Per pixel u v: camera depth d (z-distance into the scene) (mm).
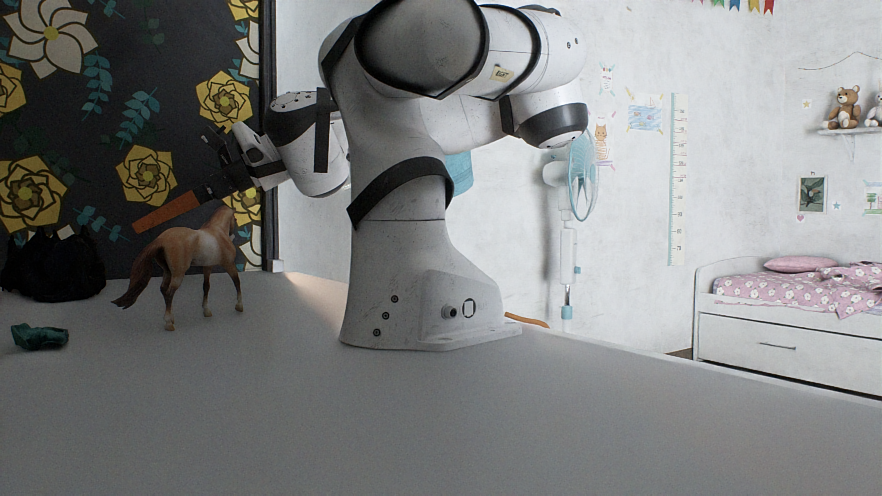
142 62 1421
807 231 4733
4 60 1283
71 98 1352
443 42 720
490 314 867
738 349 4099
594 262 3812
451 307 806
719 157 4415
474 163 3301
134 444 486
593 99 3730
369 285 802
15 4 1286
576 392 620
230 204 1544
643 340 4093
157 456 465
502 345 812
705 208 4362
